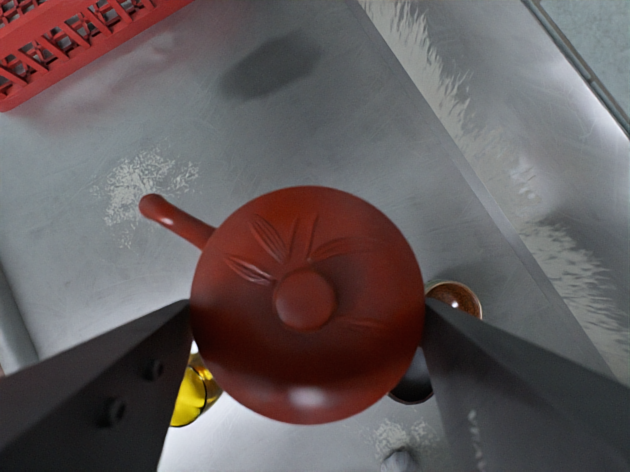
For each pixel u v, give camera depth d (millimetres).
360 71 519
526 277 461
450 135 453
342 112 514
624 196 270
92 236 531
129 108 550
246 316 103
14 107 571
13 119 569
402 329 107
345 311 103
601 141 270
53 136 558
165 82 549
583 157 281
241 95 533
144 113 546
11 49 489
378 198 493
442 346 100
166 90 547
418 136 498
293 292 88
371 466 453
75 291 523
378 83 514
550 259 396
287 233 108
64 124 559
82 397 60
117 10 516
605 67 249
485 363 76
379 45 505
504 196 411
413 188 490
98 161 545
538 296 457
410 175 493
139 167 536
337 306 103
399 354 107
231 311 104
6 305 516
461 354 88
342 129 511
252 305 103
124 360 73
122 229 527
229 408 480
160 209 121
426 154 494
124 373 73
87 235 532
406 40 427
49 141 558
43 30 488
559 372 66
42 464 51
